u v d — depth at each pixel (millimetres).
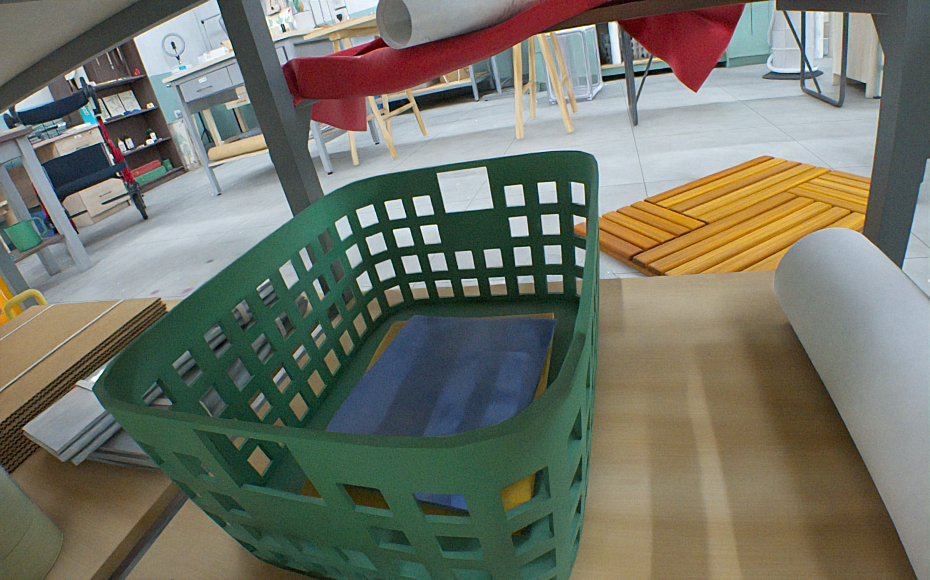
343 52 733
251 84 605
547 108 3074
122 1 565
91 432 476
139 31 618
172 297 1532
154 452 297
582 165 518
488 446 186
